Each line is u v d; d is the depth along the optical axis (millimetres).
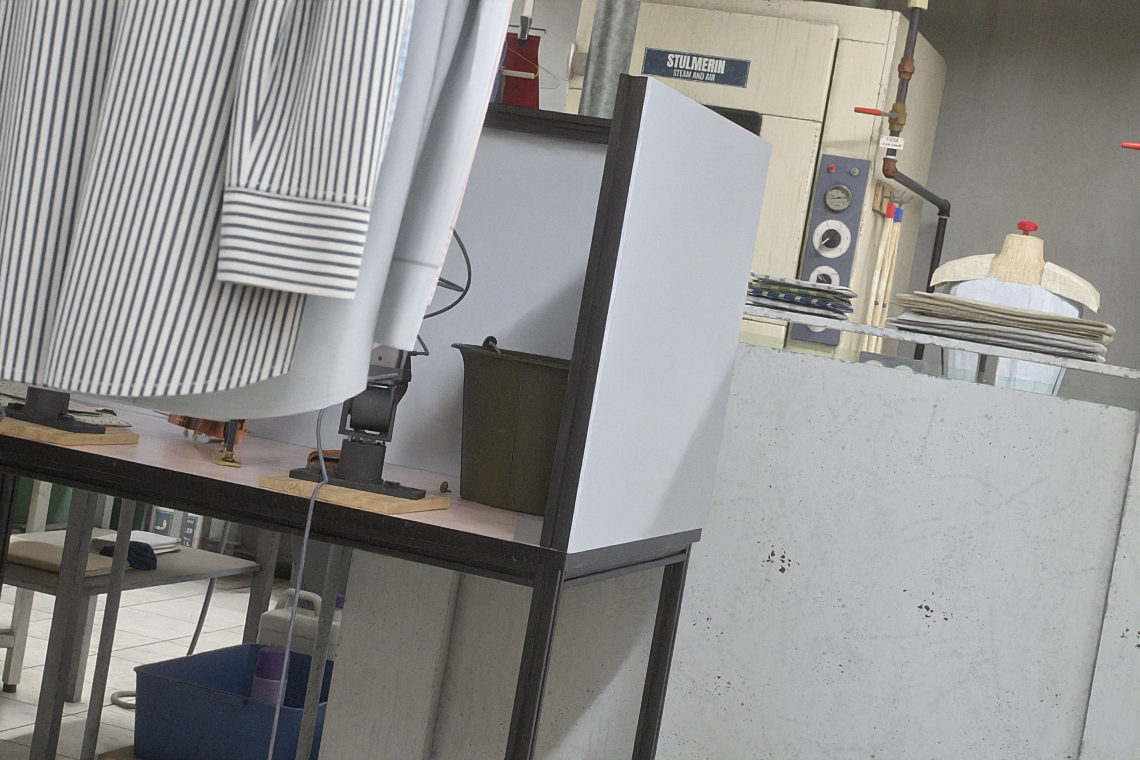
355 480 2999
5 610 5882
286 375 1506
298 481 2977
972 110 6555
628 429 2961
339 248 1349
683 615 3648
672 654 3485
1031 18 6502
